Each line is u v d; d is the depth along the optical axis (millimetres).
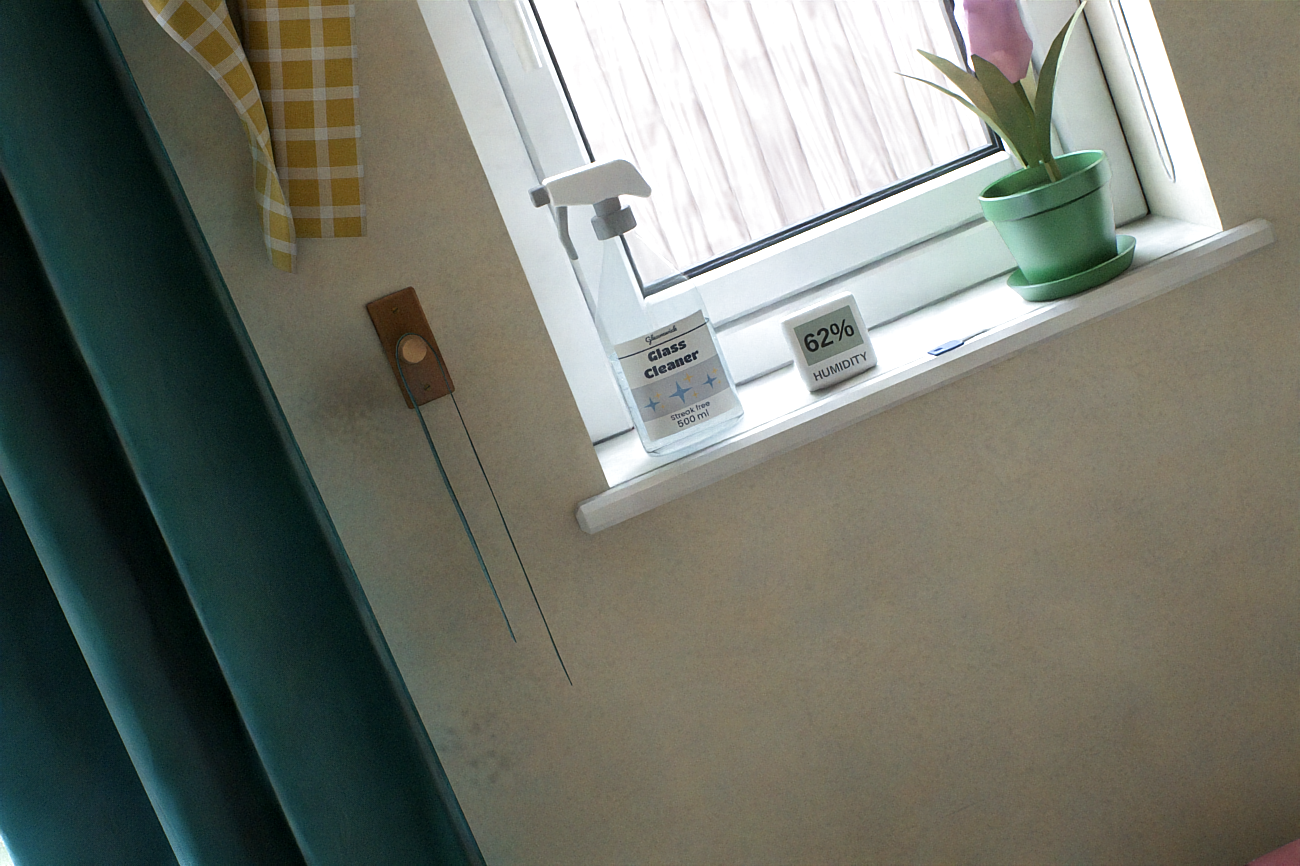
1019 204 2016
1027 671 2098
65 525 1733
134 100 1761
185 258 1825
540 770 2037
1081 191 2010
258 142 1821
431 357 1948
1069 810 2129
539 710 2028
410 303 1937
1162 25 2016
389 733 1909
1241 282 2069
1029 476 2067
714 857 2078
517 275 1959
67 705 1857
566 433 1989
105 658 1739
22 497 1711
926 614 2073
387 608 1989
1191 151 2055
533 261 2116
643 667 2037
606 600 2021
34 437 1731
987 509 2065
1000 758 2108
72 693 1868
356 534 1974
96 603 1742
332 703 1862
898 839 2105
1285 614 2131
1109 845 2142
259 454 1851
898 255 2190
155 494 1719
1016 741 2108
